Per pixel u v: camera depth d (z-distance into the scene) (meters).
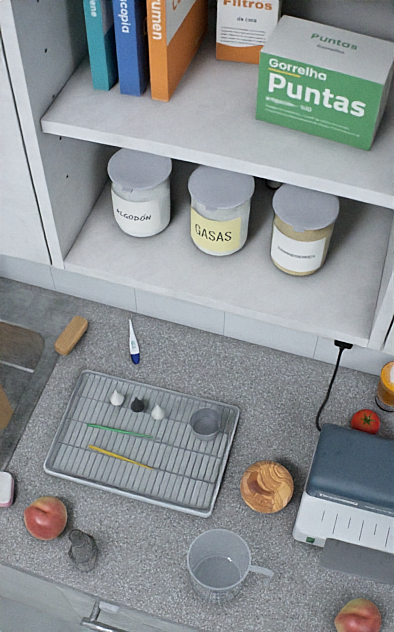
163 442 1.443
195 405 1.492
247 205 0.917
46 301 1.644
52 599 1.710
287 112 0.761
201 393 1.513
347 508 1.302
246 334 1.565
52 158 0.849
